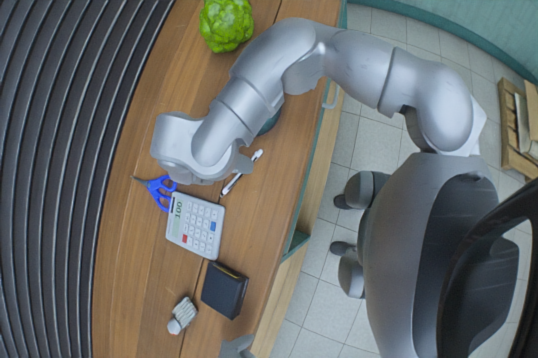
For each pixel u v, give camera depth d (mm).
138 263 498
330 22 430
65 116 506
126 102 732
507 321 433
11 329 216
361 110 1246
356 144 1220
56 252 505
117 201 580
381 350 152
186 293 427
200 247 418
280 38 210
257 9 518
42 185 448
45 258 456
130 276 503
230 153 210
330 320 1056
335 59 204
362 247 456
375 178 523
